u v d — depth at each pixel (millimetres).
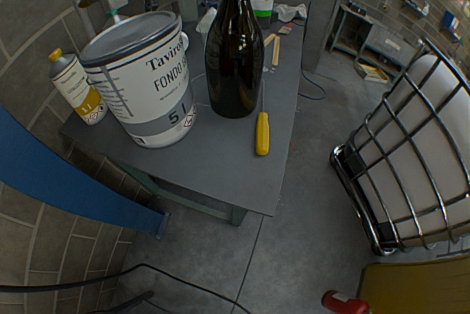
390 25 1662
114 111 257
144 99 239
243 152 363
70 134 379
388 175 822
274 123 401
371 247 997
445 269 278
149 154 355
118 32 204
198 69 494
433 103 431
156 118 284
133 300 647
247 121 401
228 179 335
